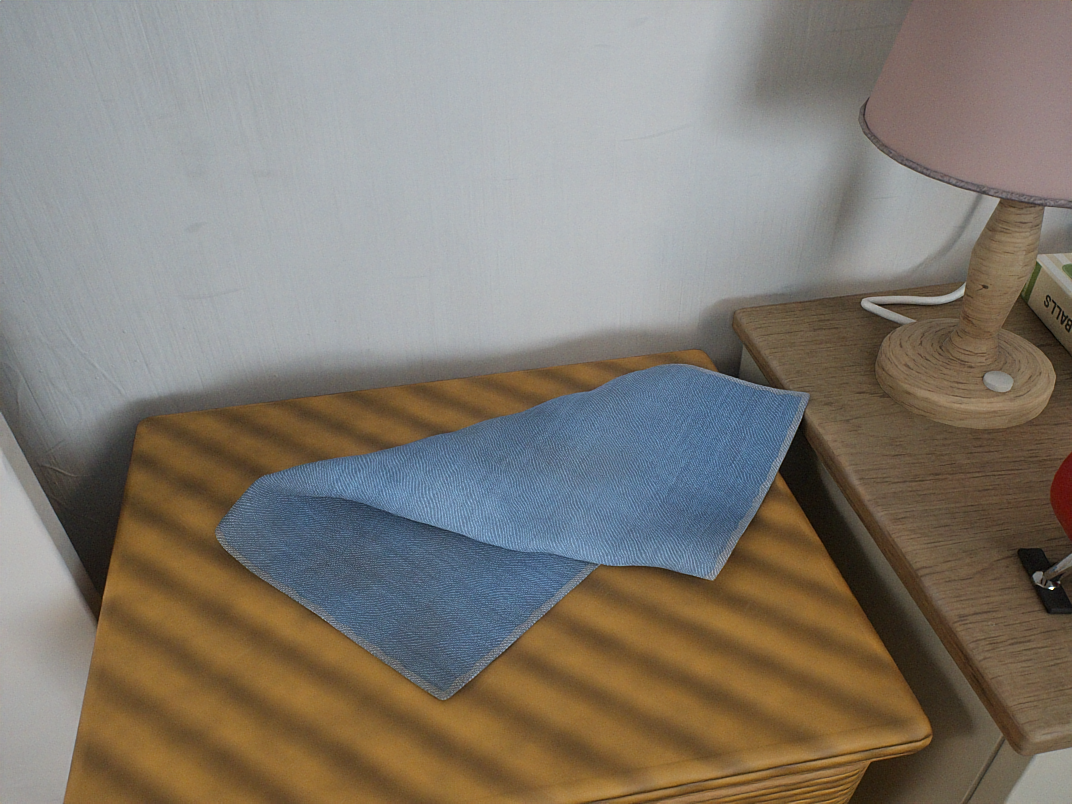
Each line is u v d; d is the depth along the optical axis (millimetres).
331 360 661
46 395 637
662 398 595
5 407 637
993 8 408
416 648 471
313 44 520
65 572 526
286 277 612
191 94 525
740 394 601
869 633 476
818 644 471
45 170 538
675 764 422
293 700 451
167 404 660
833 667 460
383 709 446
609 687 453
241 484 570
